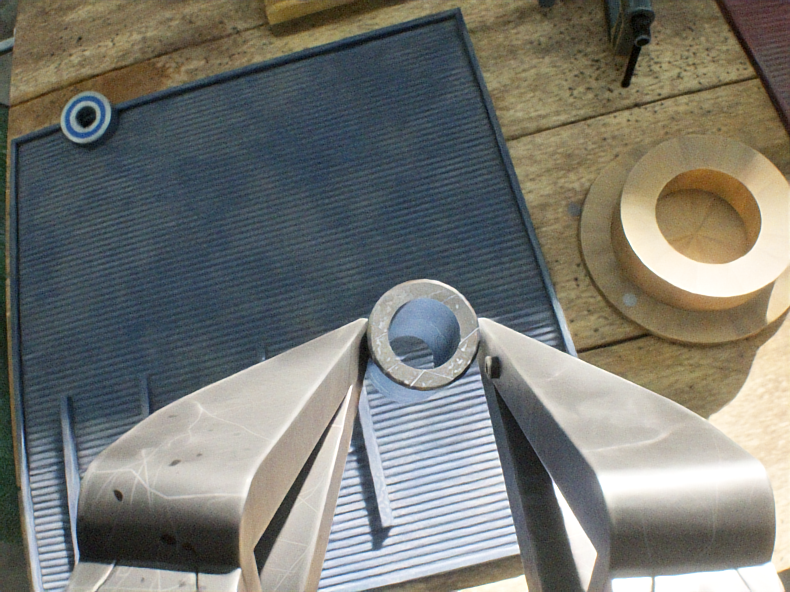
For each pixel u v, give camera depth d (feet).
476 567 1.159
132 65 1.632
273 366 0.359
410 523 1.190
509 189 1.376
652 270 1.161
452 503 1.191
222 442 0.264
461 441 1.223
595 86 1.437
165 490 0.235
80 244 1.461
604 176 1.338
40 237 1.483
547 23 1.505
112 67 1.627
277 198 1.436
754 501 0.225
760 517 0.223
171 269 1.412
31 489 1.297
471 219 1.365
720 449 0.248
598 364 1.245
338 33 1.569
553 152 1.398
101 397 1.342
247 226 1.426
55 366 1.376
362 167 1.434
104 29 1.675
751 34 1.423
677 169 1.231
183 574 0.230
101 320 1.395
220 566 0.233
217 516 0.230
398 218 1.387
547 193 1.370
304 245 1.391
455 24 1.524
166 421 0.282
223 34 1.615
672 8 1.479
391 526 1.190
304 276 1.371
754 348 1.218
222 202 1.453
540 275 1.308
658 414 0.285
